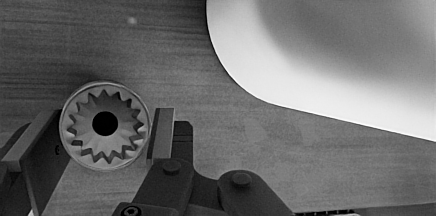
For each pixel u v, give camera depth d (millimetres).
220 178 99
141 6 163
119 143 132
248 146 182
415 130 88
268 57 120
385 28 66
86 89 116
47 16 154
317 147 192
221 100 176
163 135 121
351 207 201
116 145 132
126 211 80
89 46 159
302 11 89
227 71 174
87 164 118
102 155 123
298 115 187
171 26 167
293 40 99
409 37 62
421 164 210
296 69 108
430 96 68
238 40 138
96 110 129
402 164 206
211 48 173
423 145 209
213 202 98
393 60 69
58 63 156
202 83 173
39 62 154
